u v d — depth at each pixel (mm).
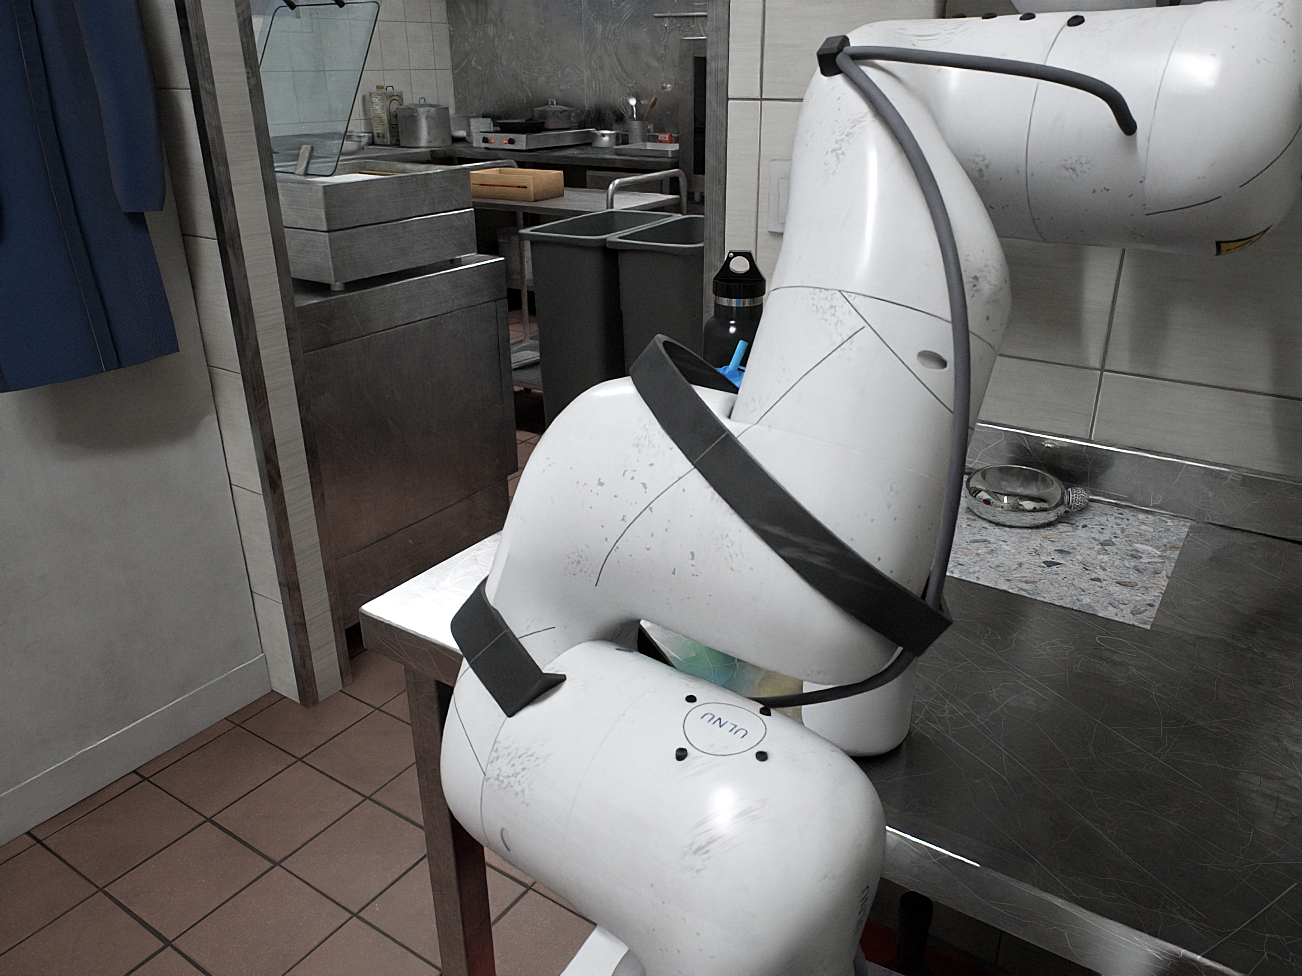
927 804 611
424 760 899
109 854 1765
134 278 1664
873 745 640
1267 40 311
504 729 360
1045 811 605
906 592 313
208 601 2039
